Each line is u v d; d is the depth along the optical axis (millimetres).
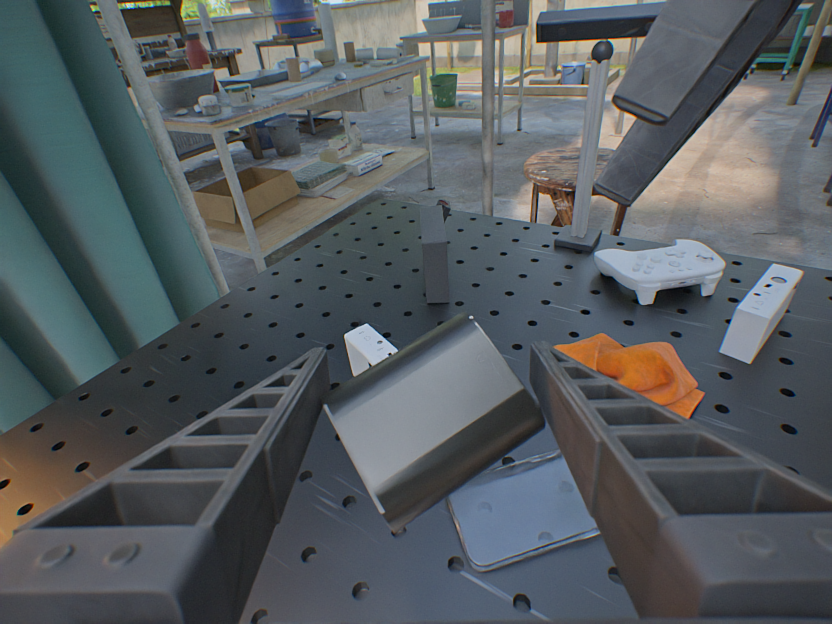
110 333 1034
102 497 88
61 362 913
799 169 2712
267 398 127
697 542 69
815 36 3586
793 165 2771
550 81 5354
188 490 89
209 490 89
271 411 115
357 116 5058
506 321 577
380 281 686
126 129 887
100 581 66
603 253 627
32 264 731
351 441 132
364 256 759
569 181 1254
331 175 2377
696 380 467
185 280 1078
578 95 4887
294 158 3883
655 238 2177
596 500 102
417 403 136
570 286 629
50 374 940
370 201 2903
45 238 890
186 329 626
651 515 77
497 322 577
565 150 1481
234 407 119
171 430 474
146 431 476
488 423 133
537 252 716
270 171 2231
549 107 4596
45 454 463
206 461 103
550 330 554
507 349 532
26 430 493
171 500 90
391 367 143
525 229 799
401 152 2837
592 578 322
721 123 3621
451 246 759
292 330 602
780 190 2495
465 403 136
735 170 2789
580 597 313
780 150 3004
